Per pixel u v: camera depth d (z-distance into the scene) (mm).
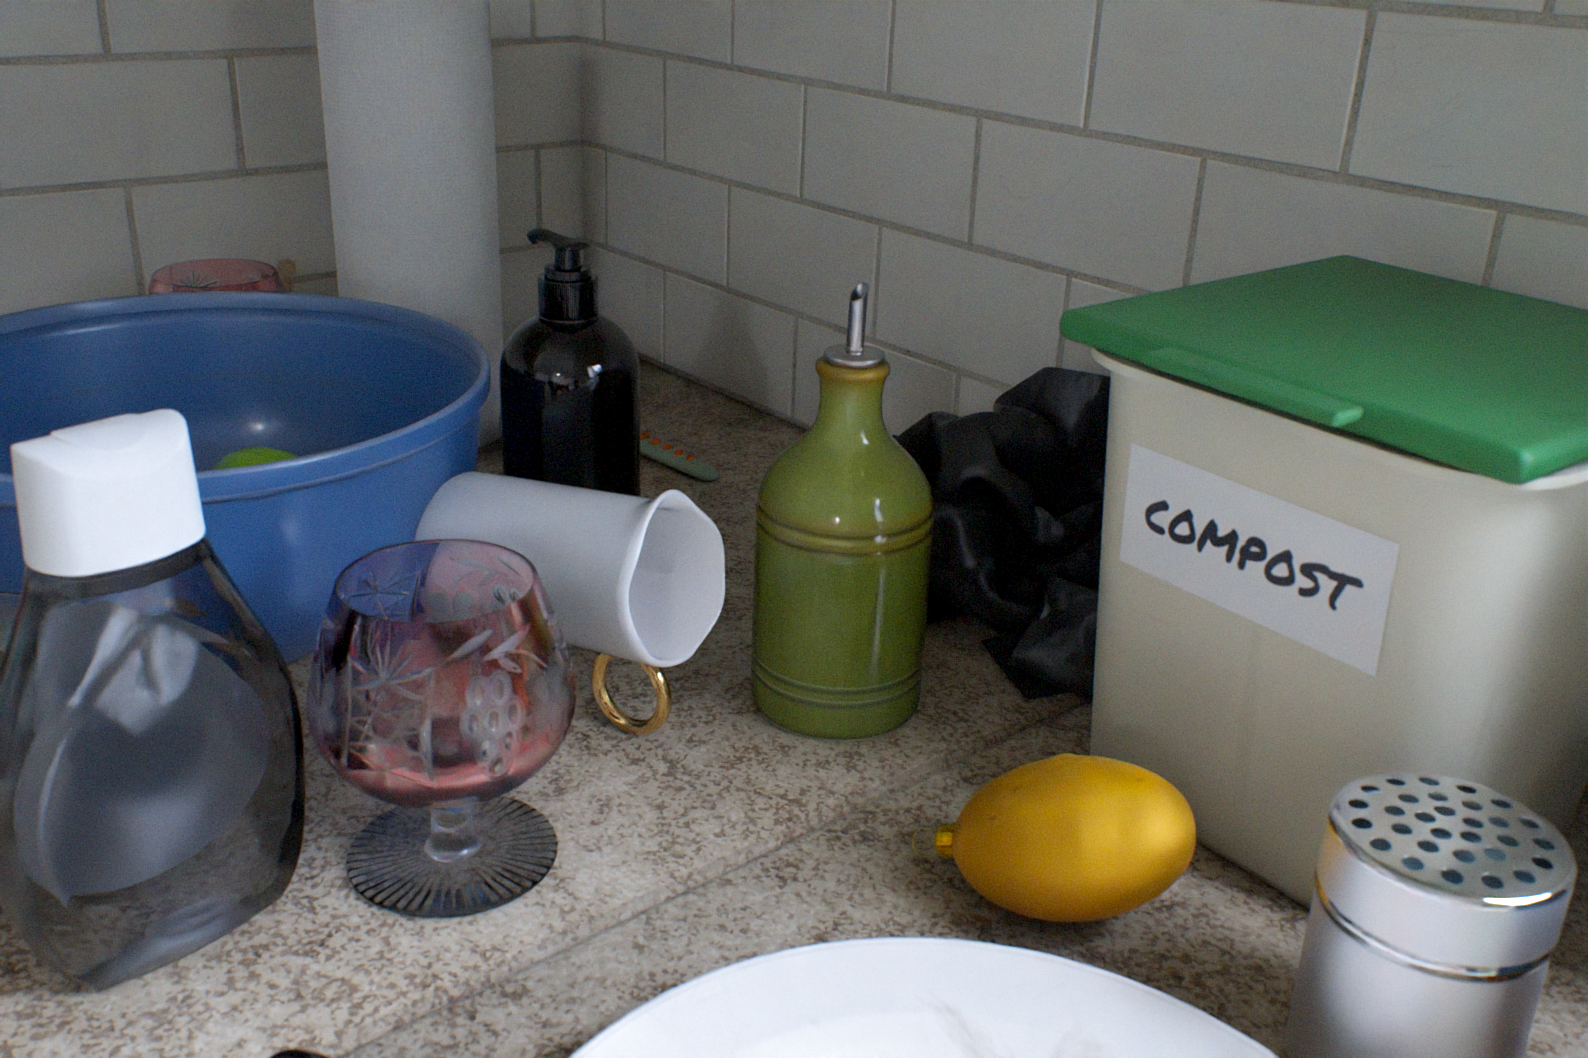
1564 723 574
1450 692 514
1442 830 500
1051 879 525
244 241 1031
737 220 1054
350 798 620
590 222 1196
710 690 713
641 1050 464
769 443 1024
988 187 873
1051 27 814
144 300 812
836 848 601
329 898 560
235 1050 488
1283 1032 514
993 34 845
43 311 782
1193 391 543
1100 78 797
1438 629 504
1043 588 737
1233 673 571
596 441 729
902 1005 489
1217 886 587
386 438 630
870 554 640
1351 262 676
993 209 873
